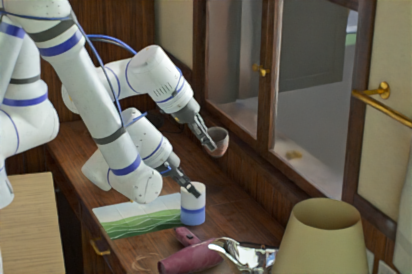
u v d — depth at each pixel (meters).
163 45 3.149
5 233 2.276
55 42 1.744
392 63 1.761
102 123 1.915
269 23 2.295
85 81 1.838
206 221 2.372
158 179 2.060
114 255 2.209
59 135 2.982
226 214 2.415
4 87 1.851
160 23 3.143
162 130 3.029
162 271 2.070
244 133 2.576
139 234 2.293
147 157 2.204
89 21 3.028
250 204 2.480
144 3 3.094
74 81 1.829
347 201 2.008
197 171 2.701
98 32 3.060
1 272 1.779
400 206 1.655
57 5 1.711
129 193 2.035
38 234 2.274
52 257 2.158
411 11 1.671
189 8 2.833
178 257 2.056
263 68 2.329
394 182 1.822
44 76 3.035
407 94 1.727
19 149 2.461
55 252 2.183
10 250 2.189
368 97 1.731
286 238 1.708
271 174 2.370
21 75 2.401
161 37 3.157
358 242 1.670
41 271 2.092
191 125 2.117
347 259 1.653
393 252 1.862
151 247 2.226
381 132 1.840
